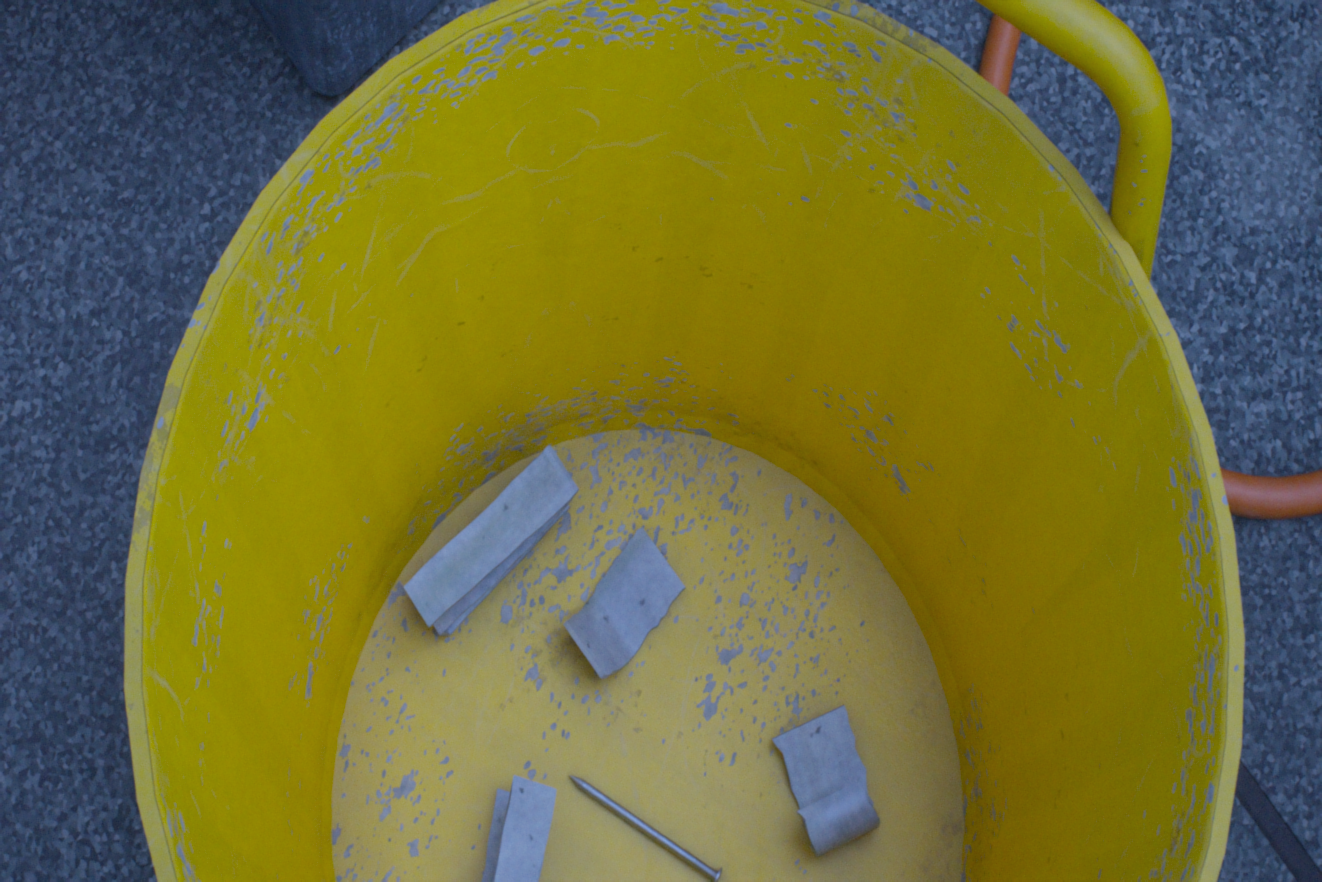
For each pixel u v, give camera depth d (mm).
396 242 708
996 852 805
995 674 809
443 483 848
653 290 799
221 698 682
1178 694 649
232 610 693
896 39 663
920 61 662
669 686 851
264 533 715
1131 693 687
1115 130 927
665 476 873
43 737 838
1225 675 618
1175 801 636
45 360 877
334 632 816
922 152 692
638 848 835
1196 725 632
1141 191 637
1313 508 876
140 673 601
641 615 855
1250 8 947
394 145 670
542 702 847
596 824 836
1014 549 771
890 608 864
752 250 772
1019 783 788
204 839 631
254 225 637
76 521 861
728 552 866
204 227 896
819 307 785
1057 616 747
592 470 872
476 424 834
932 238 719
